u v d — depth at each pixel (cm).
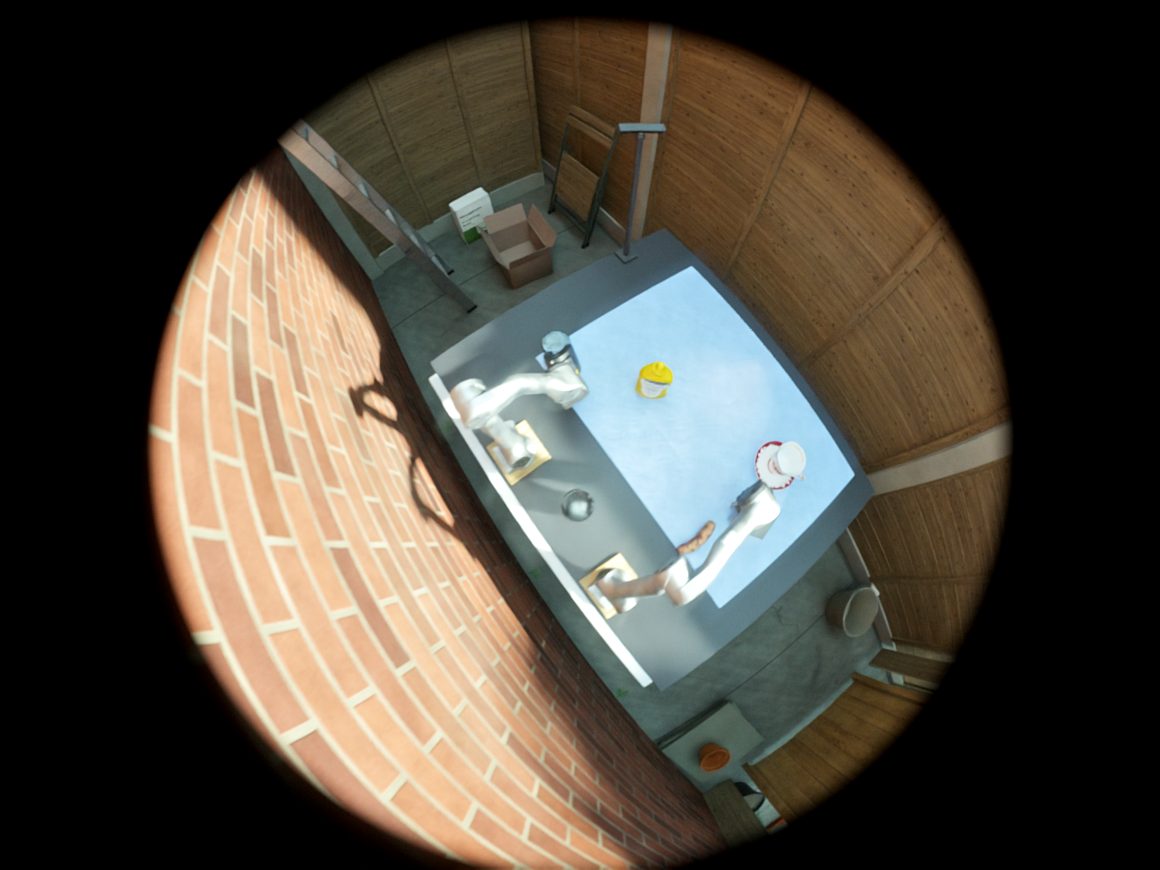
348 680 35.4
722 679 178.6
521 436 105.2
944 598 107.3
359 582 54.1
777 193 106.0
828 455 115.9
